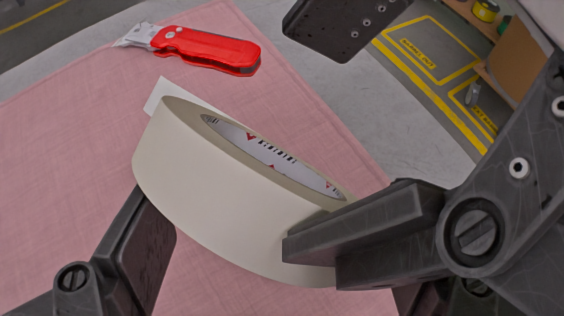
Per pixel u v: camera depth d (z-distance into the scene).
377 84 0.299
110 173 0.245
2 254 0.203
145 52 0.319
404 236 0.051
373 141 0.265
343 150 0.258
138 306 0.079
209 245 0.079
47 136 0.263
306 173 0.153
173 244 0.110
